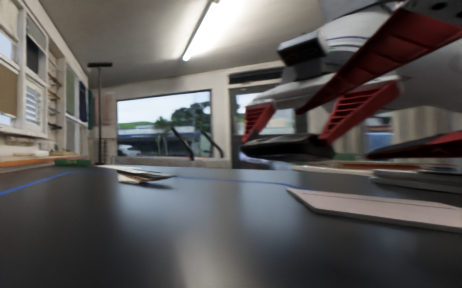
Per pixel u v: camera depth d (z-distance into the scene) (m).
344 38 0.308
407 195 0.368
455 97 0.279
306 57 0.301
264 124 0.320
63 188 0.420
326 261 0.143
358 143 2.512
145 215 0.244
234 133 3.221
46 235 0.185
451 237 0.185
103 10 1.942
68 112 2.662
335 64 0.302
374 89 0.237
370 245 0.168
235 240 0.176
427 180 0.430
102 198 0.332
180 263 0.139
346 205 0.272
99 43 2.534
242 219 0.232
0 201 0.308
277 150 0.242
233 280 0.121
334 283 0.119
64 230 0.196
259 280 0.121
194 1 1.819
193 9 1.922
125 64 3.140
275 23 2.123
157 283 0.118
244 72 3.228
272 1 1.814
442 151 0.152
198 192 0.385
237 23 2.127
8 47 1.563
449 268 0.135
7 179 0.548
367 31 0.305
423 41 0.127
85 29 2.245
